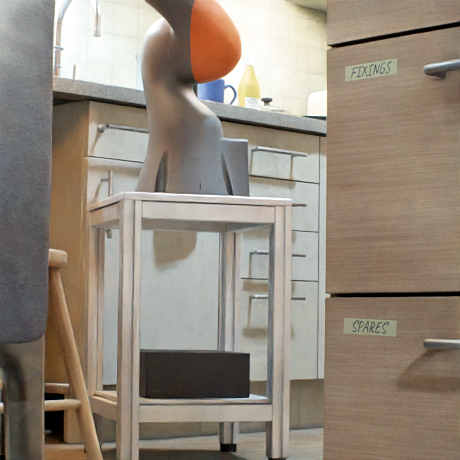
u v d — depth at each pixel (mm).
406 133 1282
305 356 3787
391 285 1285
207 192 2889
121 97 3312
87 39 4001
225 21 2932
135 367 2737
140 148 3390
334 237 1344
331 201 1350
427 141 1262
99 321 3065
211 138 2940
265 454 3100
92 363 3053
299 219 3793
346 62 1345
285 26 4617
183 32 2906
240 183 2979
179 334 3456
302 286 3790
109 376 3287
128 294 2743
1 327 1323
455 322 1224
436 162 1252
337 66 1354
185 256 3483
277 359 2839
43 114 1368
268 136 3719
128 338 2737
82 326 3246
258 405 2821
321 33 4747
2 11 1338
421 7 1275
